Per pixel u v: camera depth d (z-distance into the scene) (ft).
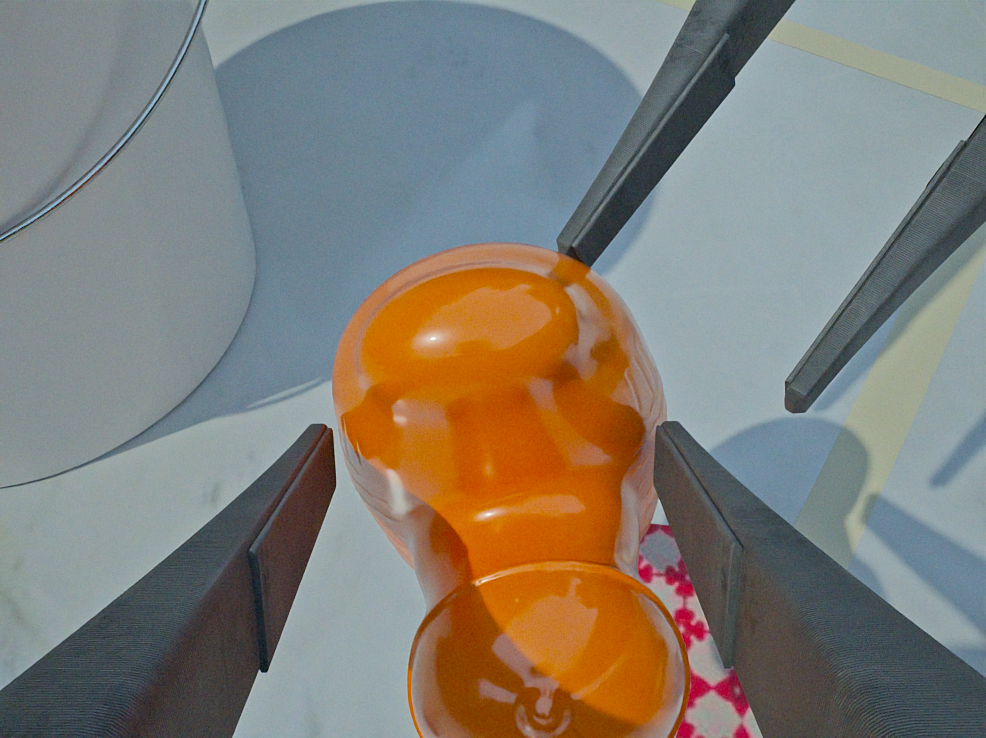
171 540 1.109
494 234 1.409
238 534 0.368
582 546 0.482
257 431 1.201
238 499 0.408
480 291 0.433
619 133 1.547
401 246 1.397
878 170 1.484
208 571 0.334
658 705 0.446
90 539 1.111
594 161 1.505
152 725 0.258
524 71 1.652
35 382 0.996
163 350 1.123
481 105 1.596
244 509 0.396
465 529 0.505
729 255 1.376
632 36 1.712
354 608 1.055
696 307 1.317
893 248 0.497
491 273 0.445
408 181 1.483
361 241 1.404
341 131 1.560
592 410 0.486
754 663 0.343
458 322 0.426
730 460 1.165
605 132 1.549
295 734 0.972
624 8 1.767
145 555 1.098
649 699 0.441
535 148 1.527
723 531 0.379
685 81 0.570
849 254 1.375
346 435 0.523
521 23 1.741
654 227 1.413
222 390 1.241
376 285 1.350
